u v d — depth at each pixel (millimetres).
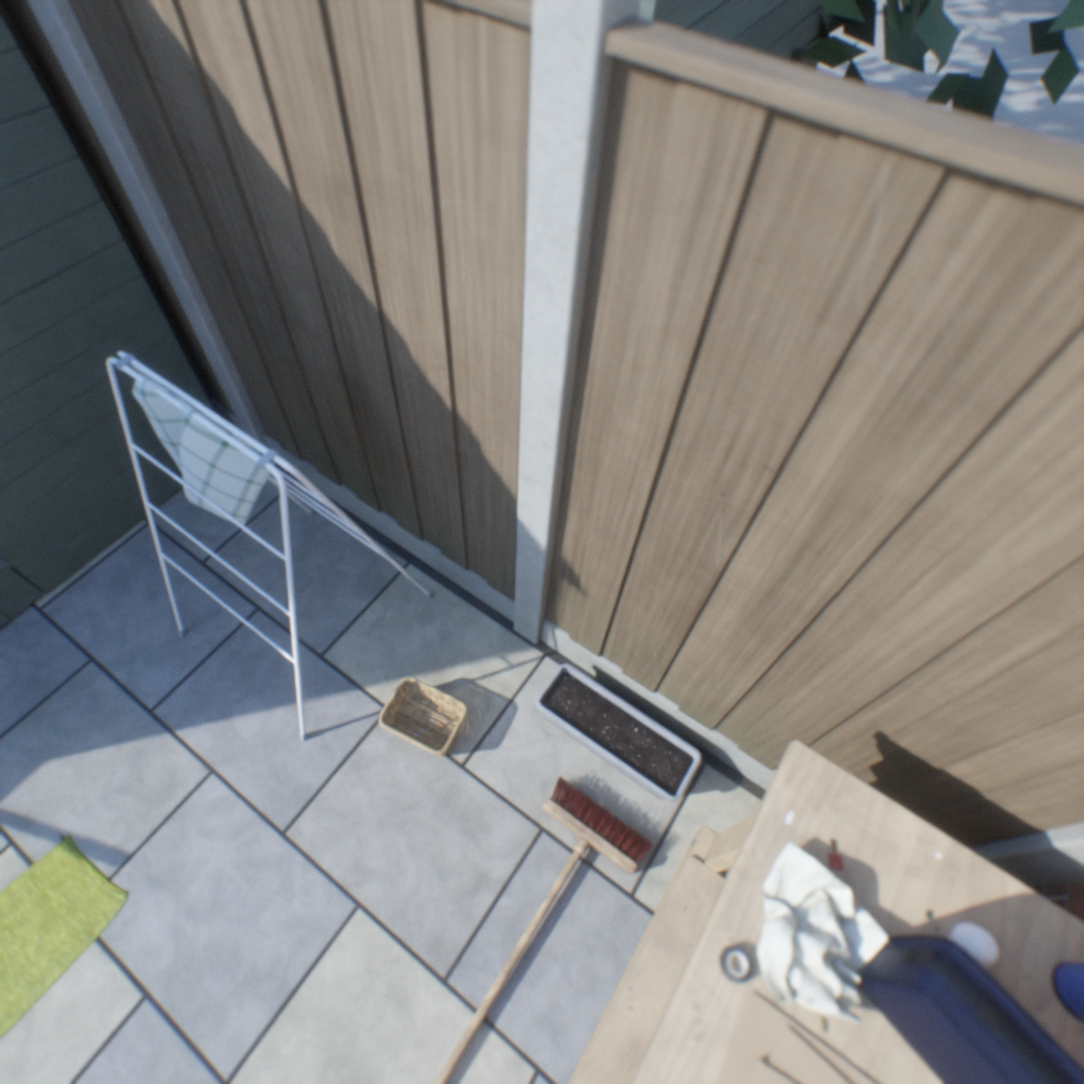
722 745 1988
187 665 2196
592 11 756
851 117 685
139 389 1483
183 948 1756
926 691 1280
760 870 1134
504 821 1956
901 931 1090
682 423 1180
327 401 1991
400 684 2072
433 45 953
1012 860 1436
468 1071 1632
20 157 1624
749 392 1030
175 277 1969
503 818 1960
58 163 1695
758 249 873
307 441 2321
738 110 761
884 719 1426
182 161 1558
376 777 2015
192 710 2112
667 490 1335
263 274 1693
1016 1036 854
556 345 1180
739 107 758
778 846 1156
